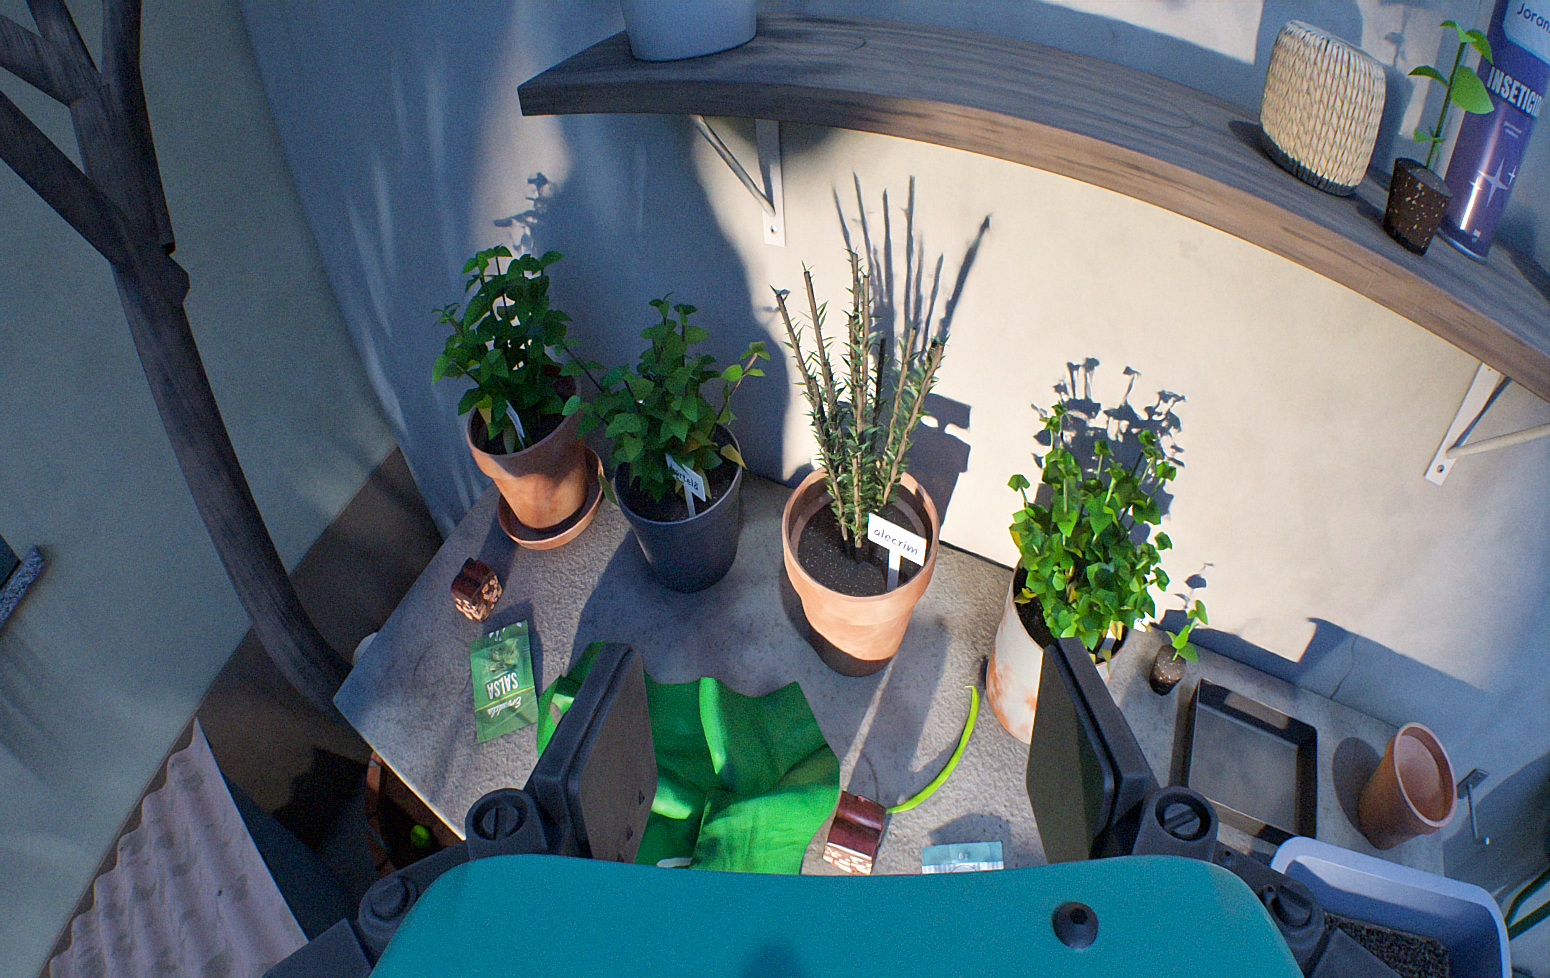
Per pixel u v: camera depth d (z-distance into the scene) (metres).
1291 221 0.231
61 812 0.714
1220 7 0.308
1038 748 0.120
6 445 0.574
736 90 0.353
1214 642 0.623
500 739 0.649
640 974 0.051
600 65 0.419
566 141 0.675
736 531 0.744
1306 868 0.373
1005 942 0.050
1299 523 0.486
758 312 0.699
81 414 0.710
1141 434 0.505
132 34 0.352
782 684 0.667
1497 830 0.469
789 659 0.684
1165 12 0.334
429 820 1.390
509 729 0.654
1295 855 0.370
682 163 0.626
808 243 0.616
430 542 1.655
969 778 0.584
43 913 0.653
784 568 0.756
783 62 0.364
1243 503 0.515
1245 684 0.589
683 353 0.631
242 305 0.998
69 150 0.571
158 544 0.912
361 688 0.695
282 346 1.115
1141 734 0.581
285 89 0.862
